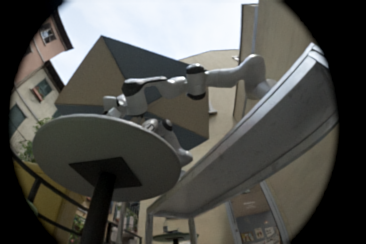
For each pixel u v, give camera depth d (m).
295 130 0.521
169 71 1.730
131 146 0.455
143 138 0.434
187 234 1.527
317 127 0.520
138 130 0.415
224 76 0.789
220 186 0.796
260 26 2.259
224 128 4.263
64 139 0.419
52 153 0.462
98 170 0.529
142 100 0.676
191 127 2.434
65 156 0.475
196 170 0.628
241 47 3.165
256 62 0.643
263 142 0.555
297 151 0.576
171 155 0.498
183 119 2.354
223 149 0.522
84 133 0.407
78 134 0.408
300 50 1.552
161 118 2.498
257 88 0.642
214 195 0.880
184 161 1.138
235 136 0.490
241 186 0.781
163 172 0.570
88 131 0.402
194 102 2.051
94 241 0.370
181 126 2.498
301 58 0.340
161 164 0.531
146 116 2.531
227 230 2.402
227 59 8.243
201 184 0.763
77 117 0.376
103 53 1.529
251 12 2.391
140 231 2.629
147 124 1.025
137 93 0.643
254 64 0.649
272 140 0.551
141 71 1.758
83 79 1.695
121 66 1.718
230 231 2.380
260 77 0.682
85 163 0.496
